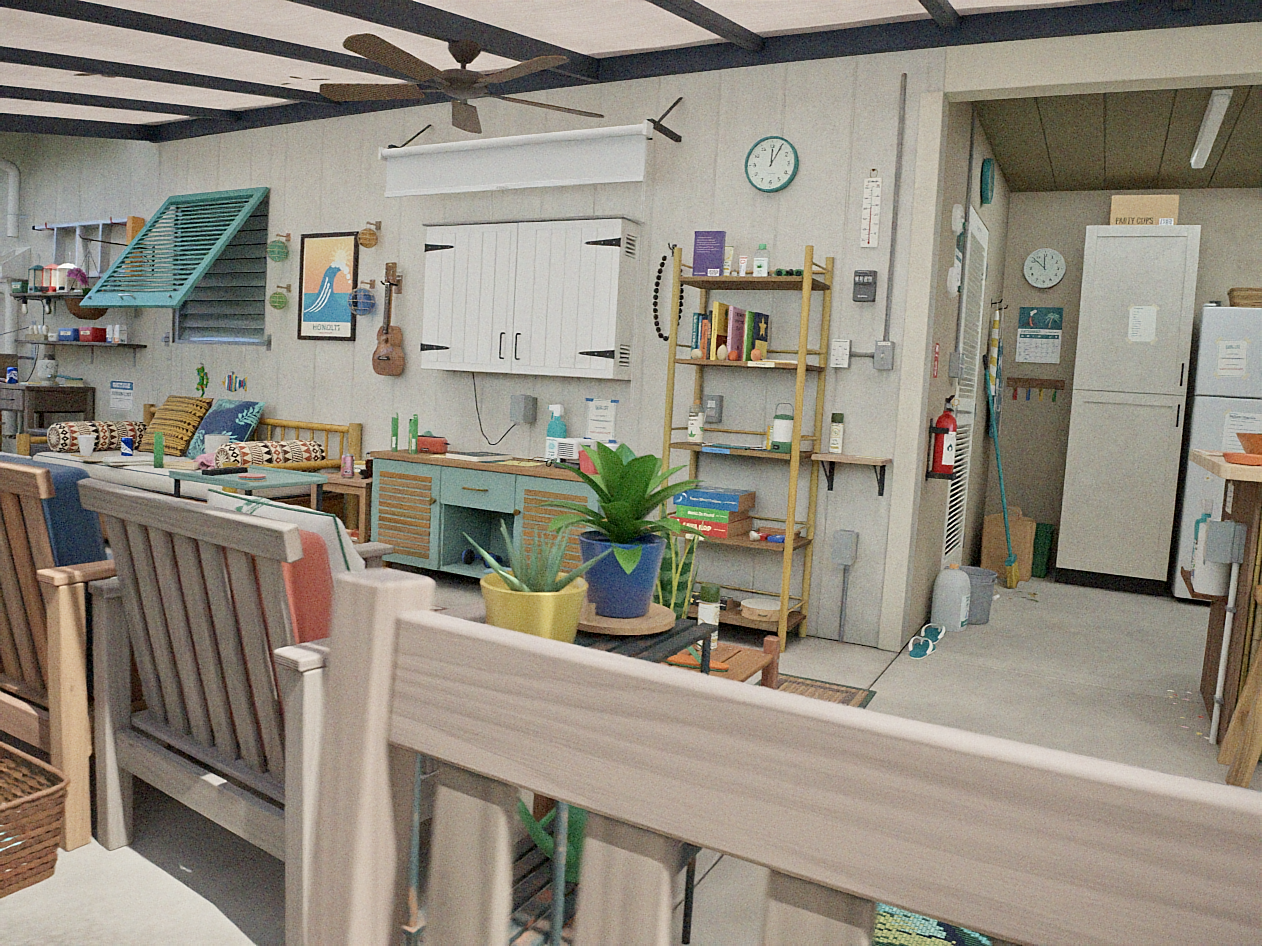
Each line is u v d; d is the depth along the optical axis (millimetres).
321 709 1480
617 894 431
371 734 495
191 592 1648
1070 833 333
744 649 2418
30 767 1839
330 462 4907
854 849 373
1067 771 335
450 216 4741
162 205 5702
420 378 4886
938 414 4077
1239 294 4866
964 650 3835
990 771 348
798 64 3842
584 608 1614
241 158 5467
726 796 402
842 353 3769
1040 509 5935
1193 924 311
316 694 1469
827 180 3812
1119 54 3272
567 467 1537
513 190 4549
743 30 3645
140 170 5938
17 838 1667
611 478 1564
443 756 481
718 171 4037
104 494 1725
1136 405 5121
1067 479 5306
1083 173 5287
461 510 4467
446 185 4347
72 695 1830
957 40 3500
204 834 1969
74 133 5314
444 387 4813
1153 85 3297
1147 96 3891
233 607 1611
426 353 4611
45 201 6486
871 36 3654
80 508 1896
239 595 1553
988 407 5780
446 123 4725
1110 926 325
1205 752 2768
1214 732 2839
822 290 3833
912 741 363
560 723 446
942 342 4008
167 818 2025
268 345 5396
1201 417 4869
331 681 509
